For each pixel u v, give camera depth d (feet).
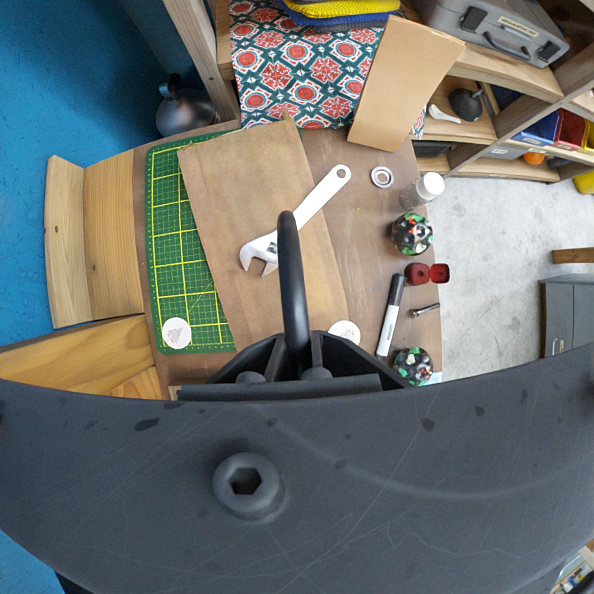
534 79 1.216
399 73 0.796
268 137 1.228
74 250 1.323
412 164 1.366
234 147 1.226
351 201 1.386
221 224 1.300
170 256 1.404
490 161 3.668
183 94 2.073
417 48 0.637
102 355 1.015
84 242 1.413
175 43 2.301
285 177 1.273
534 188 4.118
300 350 0.272
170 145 1.360
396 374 0.216
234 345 1.432
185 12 0.788
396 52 0.692
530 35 0.863
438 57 0.642
